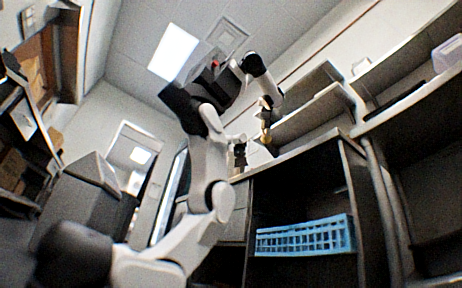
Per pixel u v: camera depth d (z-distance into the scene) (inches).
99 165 43.14
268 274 31.17
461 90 16.64
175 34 116.25
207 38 116.97
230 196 25.66
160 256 16.43
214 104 34.64
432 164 27.56
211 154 29.30
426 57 36.51
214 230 21.86
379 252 19.33
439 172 25.46
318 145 31.59
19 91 28.32
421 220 24.09
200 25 110.62
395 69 41.40
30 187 77.58
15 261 15.24
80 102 124.32
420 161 30.31
